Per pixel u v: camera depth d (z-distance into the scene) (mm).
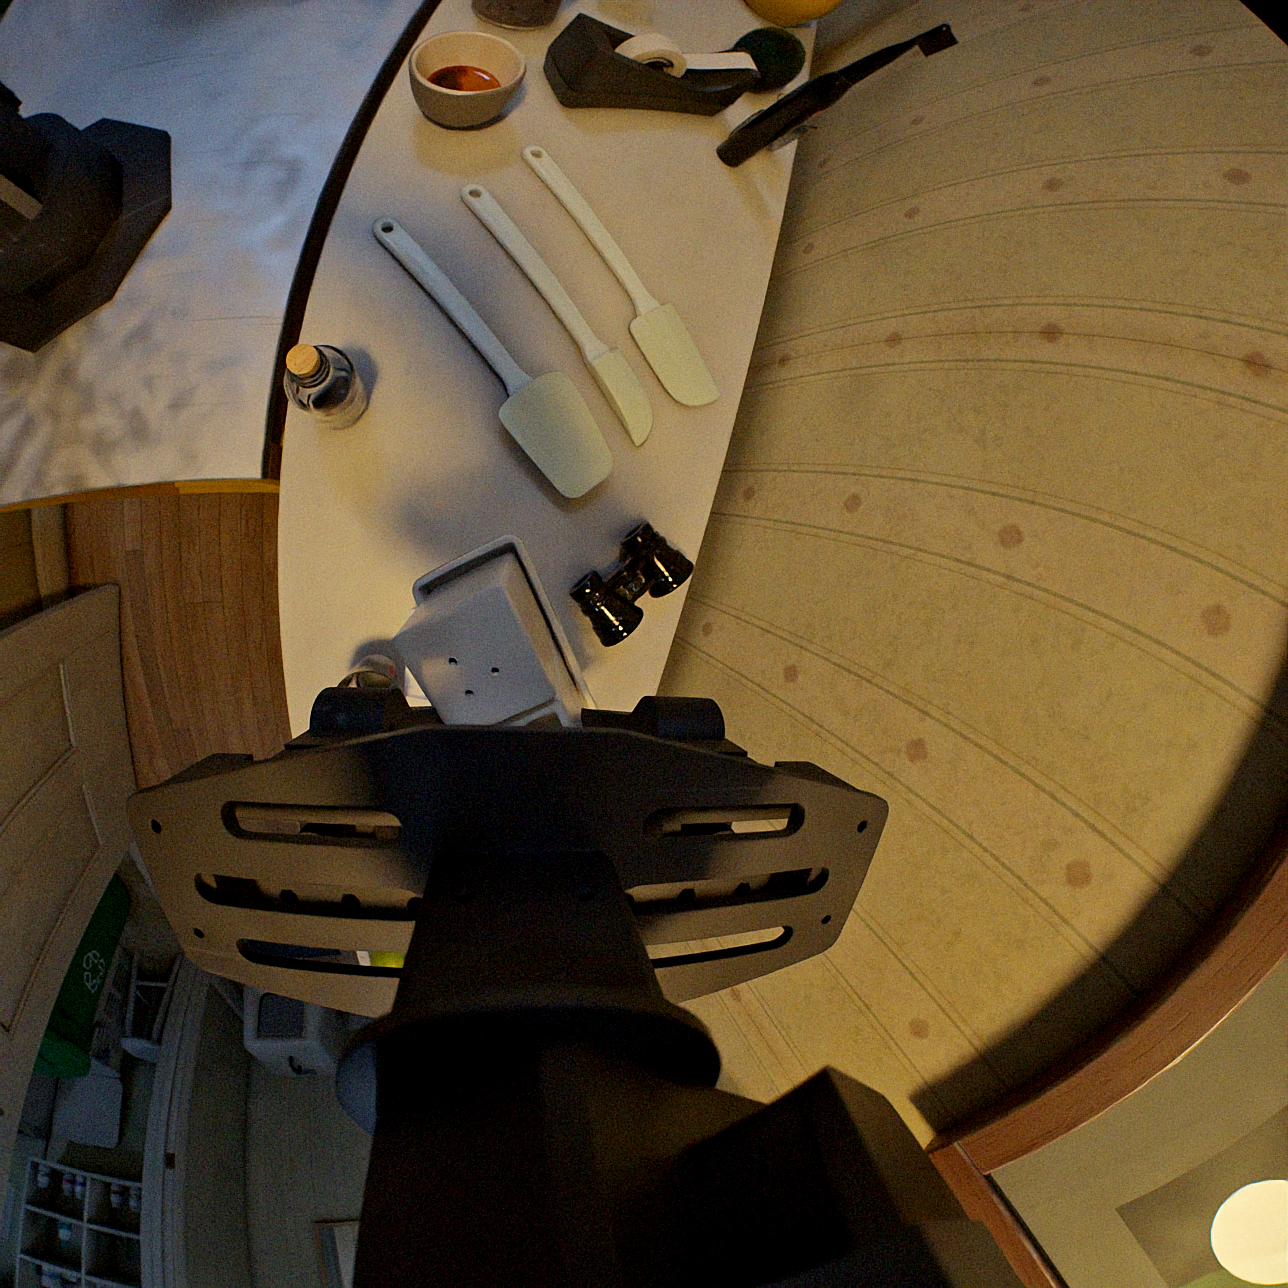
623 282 195
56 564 486
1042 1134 72
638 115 100
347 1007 67
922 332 137
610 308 210
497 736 54
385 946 63
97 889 652
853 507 217
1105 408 64
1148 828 78
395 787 54
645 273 197
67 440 121
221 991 1321
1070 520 100
